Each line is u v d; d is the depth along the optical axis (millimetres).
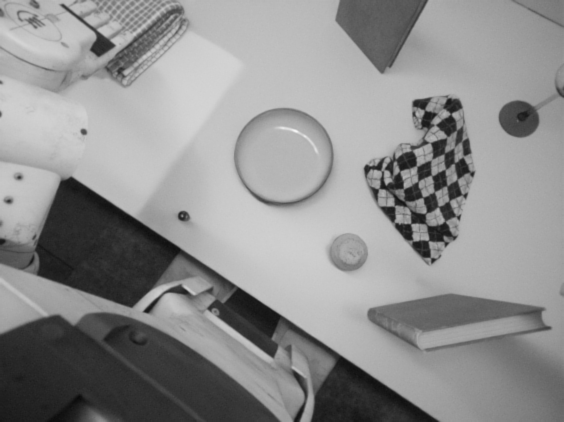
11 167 291
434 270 619
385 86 675
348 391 1266
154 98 672
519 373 592
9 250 312
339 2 650
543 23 695
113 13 628
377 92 673
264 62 684
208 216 635
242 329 509
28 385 87
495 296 612
